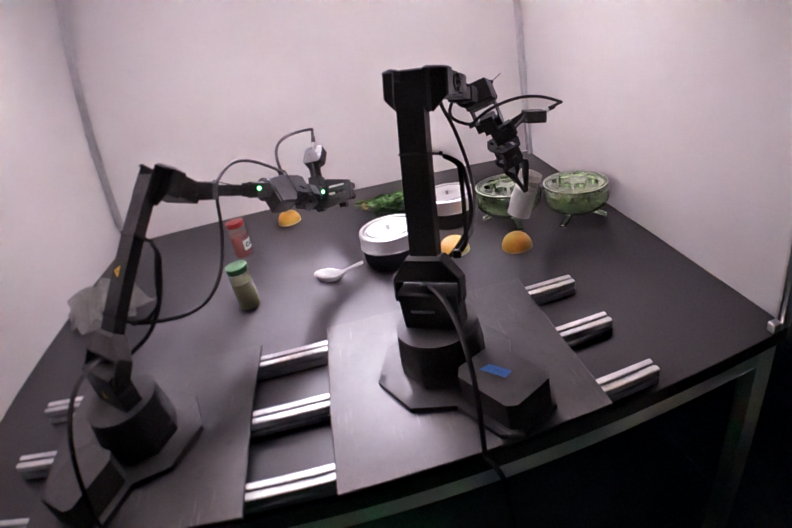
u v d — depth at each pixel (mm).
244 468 530
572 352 737
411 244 655
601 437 695
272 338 858
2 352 629
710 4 792
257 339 855
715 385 771
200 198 647
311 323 903
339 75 1471
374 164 1621
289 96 1426
